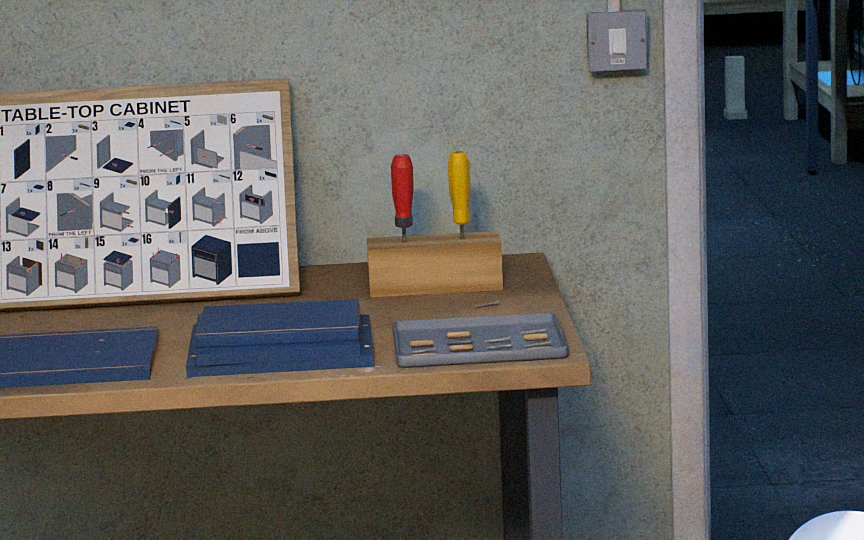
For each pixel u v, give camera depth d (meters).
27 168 3.379
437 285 3.323
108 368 2.982
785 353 6.071
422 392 2.958
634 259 3.551
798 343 6.153
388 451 3.608
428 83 3.468
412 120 3.480
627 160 3.512
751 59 10.517
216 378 2.970
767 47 10.819
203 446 3.591
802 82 8.821
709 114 9.295
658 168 3.517
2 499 3.596
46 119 3.400
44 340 3.123
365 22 3.441
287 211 3.370
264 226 3.363
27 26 3.418
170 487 3.605
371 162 3.493
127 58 3.437
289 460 3.604
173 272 3.342
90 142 3.392
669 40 3.455
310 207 3.506
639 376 3.597
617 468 3.633
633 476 3.638
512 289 3.329
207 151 3.392
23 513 3.604
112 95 3.412
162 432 3.582
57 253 3.346
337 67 3.455
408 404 3.590
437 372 2.954
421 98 3.473
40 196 3.368
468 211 3.331
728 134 8.888
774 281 6.773
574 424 3.612
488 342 3.056
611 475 3.635
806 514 4.929
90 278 3.337
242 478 3.607
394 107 3.474
